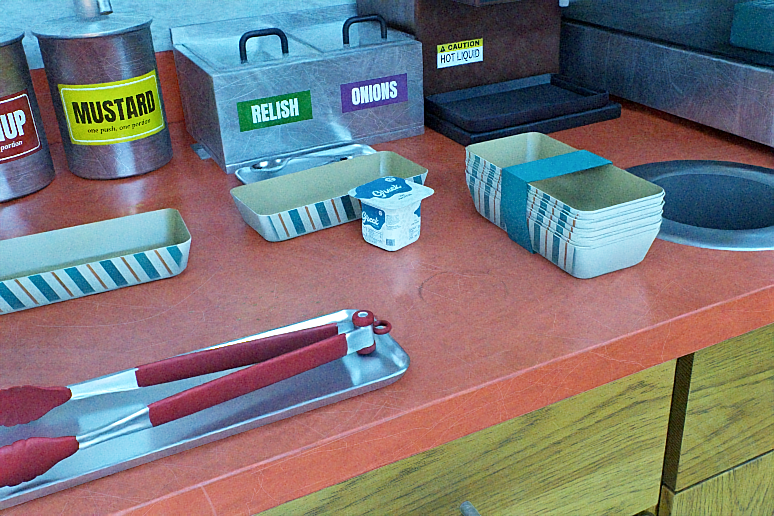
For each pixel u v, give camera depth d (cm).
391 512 57.7
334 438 51.4
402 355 57.3
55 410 54.9
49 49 89.0
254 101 92.6
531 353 58.5
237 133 93.2
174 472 49.1
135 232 76.4
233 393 53.6
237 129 93.0
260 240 78.1
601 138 99.4
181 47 103.4
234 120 92.5
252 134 94.1
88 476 48.1
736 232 73.9
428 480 58.1
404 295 67.0
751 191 85.5
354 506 55.9
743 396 71.7
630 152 94.5
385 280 69.5
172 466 49.6
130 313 66.7
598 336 60.1
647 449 68.5
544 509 65.5
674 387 69.6
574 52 115.5
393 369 57.0
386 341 59.5
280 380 55.3
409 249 74.7
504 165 80.7
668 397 66.9
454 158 95.8
